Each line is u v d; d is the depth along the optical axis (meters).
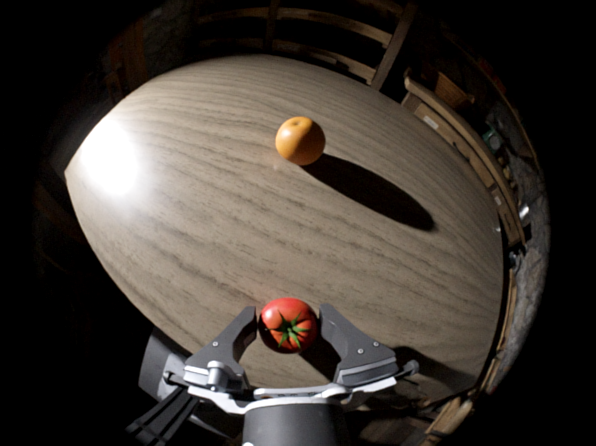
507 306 0.390
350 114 0.354
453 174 0.363
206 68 0.398
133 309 0.731
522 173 0.375
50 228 0.250
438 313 0.212
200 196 0.229
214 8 0.397
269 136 0.286
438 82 0.432
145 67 0.475
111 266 0.169
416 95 0.472
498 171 0.424
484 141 0.545
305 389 0.069
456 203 0.316
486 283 0.252
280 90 0.356
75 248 0.549
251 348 0.172
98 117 1.326
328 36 0.687
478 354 0.173
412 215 0.271
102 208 0.194
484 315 0.218
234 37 0.560
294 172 0.263
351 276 0.218
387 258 0.234
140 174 0.228
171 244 0.200
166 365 0.330
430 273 0.236
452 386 0.145
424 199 0.292
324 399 0.062
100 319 0.591
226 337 0.120
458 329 0.202
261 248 0.216
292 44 0.527
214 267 0.199
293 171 0.264
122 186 0.215
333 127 0.321
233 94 0.331
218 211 0.225
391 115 0.400
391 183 0.289
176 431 0.102
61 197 0.491
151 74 0.572
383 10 0.200
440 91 0.468
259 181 0.249
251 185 0.245
